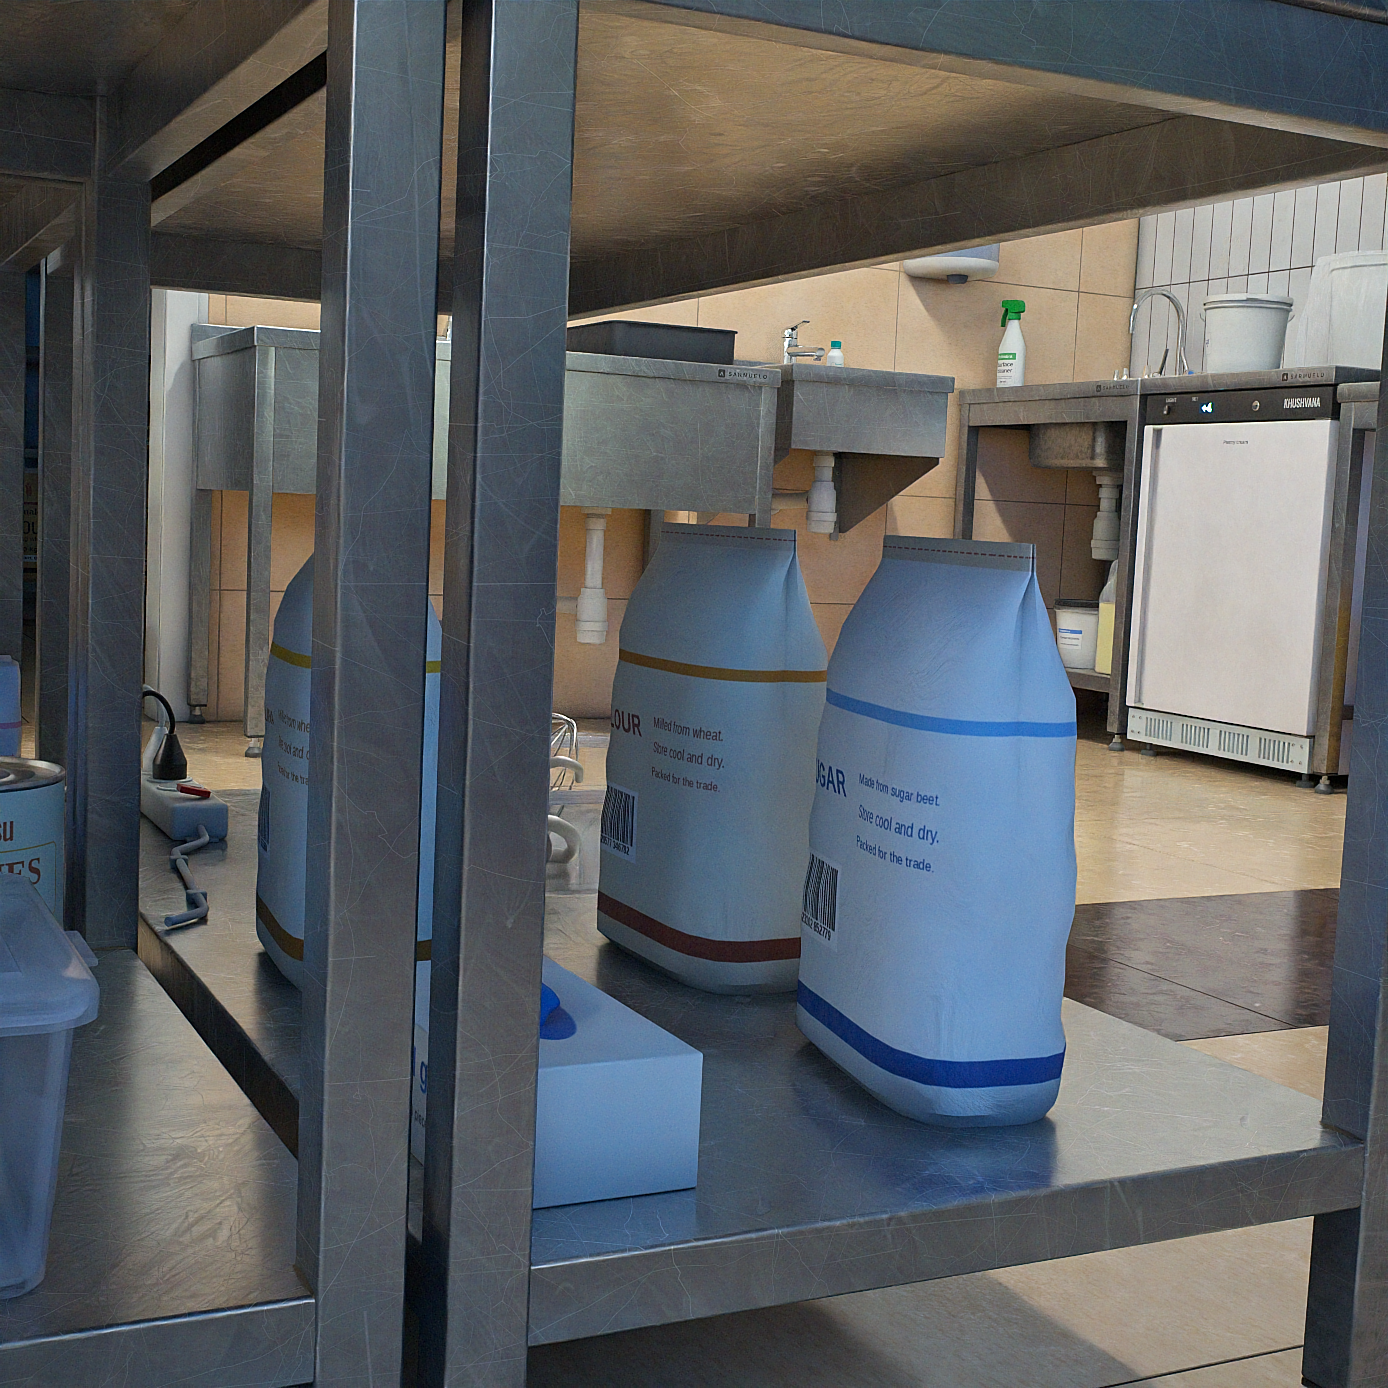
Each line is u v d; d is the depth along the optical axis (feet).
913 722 3.468
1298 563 13.351
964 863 3.404
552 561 2.651
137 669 4.493
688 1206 3.025
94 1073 3.569
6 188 5.750
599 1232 2.899
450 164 4.994
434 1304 2.750
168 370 14.006
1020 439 17.512
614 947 4.785
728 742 4.291
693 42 3.578
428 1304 2.775
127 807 4.517
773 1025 4.121
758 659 4.281
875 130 4.310
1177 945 8.121
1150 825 11.416
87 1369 2.489
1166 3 3.024
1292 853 10.634
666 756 4.449
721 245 5.940
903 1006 3.484
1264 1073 6.240
